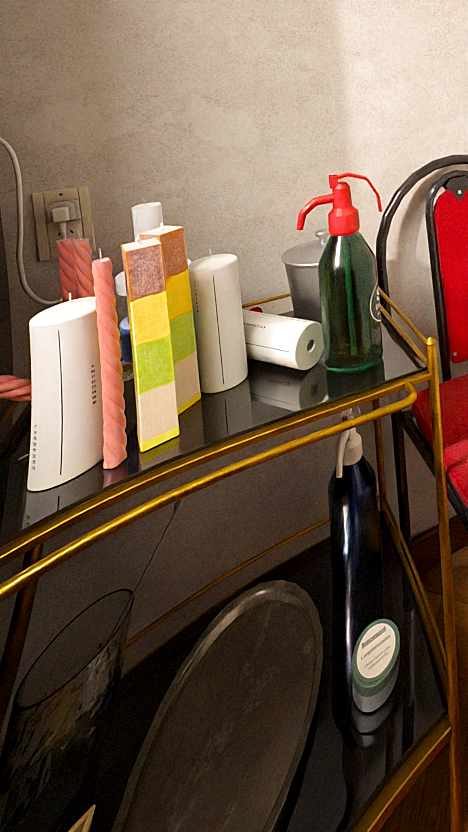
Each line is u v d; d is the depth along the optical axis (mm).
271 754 884
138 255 698
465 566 1332
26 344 981
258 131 1127
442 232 1256
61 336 675
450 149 1327
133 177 1033
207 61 1079
